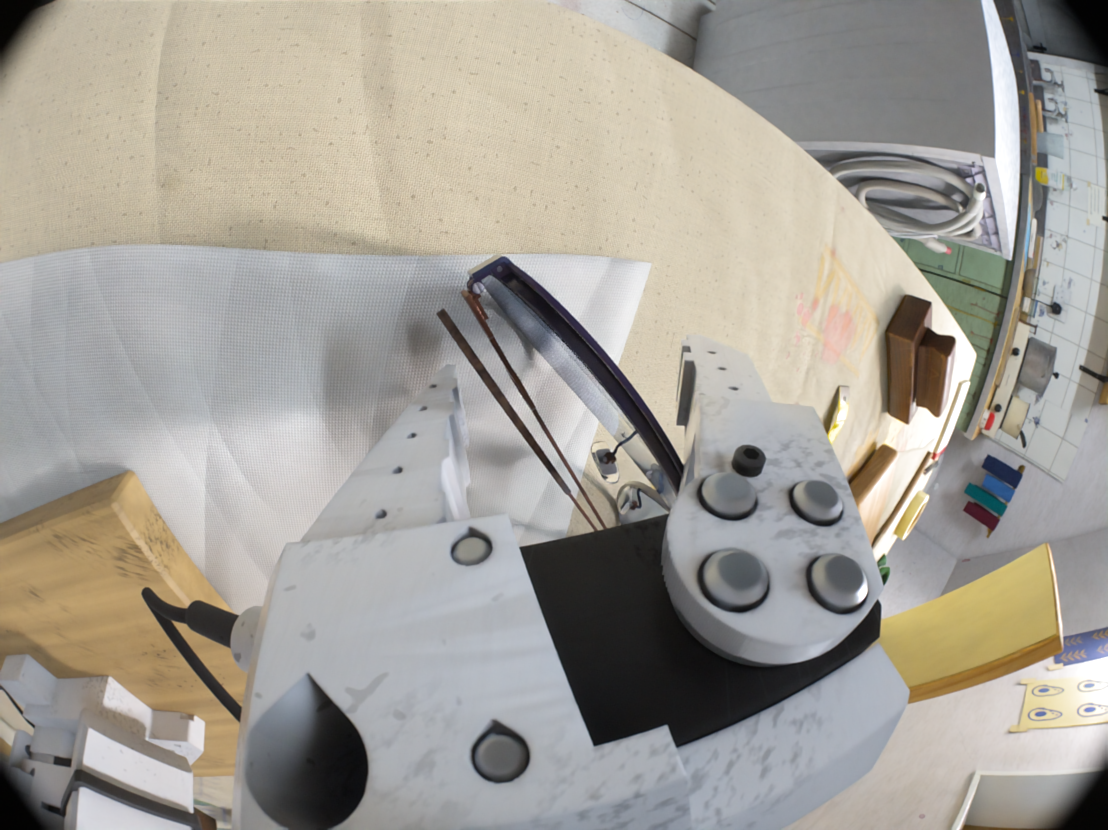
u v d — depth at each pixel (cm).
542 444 13.2
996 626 22.2
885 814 27.1
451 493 6.5
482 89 8.0
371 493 5.6
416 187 8.6
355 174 7.8
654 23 79.6
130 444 7.3
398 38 6.6
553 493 14.3
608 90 9.2
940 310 28.0
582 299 11.7
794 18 56.1
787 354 17.3
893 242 19.0
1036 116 45.7
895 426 31.3
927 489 120.9
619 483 15.7
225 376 8.2
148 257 6.0
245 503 9.6
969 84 28.5
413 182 8.5
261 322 8.1
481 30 7.2
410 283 9.4
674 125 10.4
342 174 7.7
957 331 34.8
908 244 104.7
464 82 7.8
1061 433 76.2
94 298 5.5
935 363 20.4
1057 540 72.8
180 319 7.0
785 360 17.4
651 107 9.9
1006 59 27.2
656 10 77.6
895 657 34.5
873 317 20.5
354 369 9.7
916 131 42.1
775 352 16.8
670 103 10.0
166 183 5.6
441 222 9.2
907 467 41.9
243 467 9.2
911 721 46.2
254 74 5.5
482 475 12.8
